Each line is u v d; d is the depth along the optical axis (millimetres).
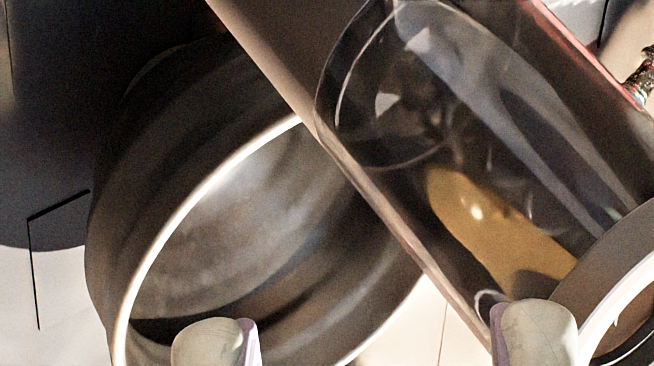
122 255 469
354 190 551
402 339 726
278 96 464
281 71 353
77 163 541
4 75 499
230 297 553
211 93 474
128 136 483
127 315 470
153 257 461
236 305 553
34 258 554
